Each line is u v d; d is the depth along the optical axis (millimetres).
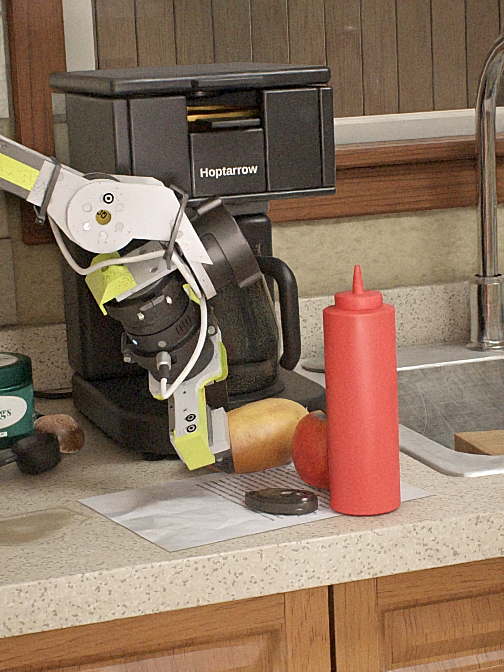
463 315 1944
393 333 1291
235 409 1435
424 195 1912
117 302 1300
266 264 1493
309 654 1319
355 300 1280
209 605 1284
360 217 1904
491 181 1860
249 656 1306
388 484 1303
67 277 1648
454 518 1292
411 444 1495
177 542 1259
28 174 1258
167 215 1280
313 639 1318
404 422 1825
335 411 1296
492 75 1821
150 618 1270
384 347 1283
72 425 1528
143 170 1436
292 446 1377
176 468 1467
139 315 1288
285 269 1486
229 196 1466
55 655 1249
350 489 1300
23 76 1737
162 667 1285
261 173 1471
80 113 1527
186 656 1292
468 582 1356
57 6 1737
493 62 1808
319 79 1475
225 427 1349
